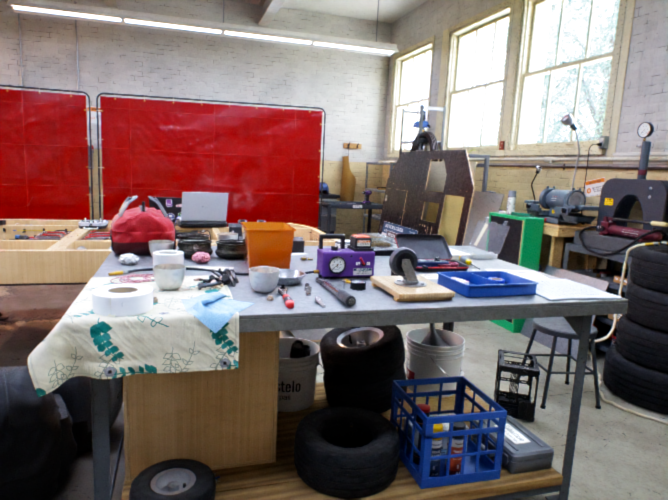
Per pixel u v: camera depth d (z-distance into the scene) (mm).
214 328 1370
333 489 1773
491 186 5756
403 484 1883
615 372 3058
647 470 2299
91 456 2206
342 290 1603
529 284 1787
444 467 1994
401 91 8320
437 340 2587
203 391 1855
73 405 2158
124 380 1765
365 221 8865
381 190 7675
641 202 3607
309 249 2570
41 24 6995
